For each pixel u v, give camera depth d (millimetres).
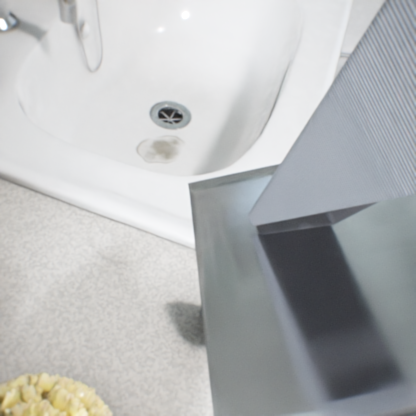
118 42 763
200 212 89
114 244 415
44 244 404
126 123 696
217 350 63
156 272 405
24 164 442
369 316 63
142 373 353
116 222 429
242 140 700
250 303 69
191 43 828
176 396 347
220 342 64
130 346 363
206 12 813
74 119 670
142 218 424
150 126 701
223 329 66
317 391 56
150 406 340
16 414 263
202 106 746
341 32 671
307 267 72
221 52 825
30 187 436
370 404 54
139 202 441
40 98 592
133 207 430
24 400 276
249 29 806
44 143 466
